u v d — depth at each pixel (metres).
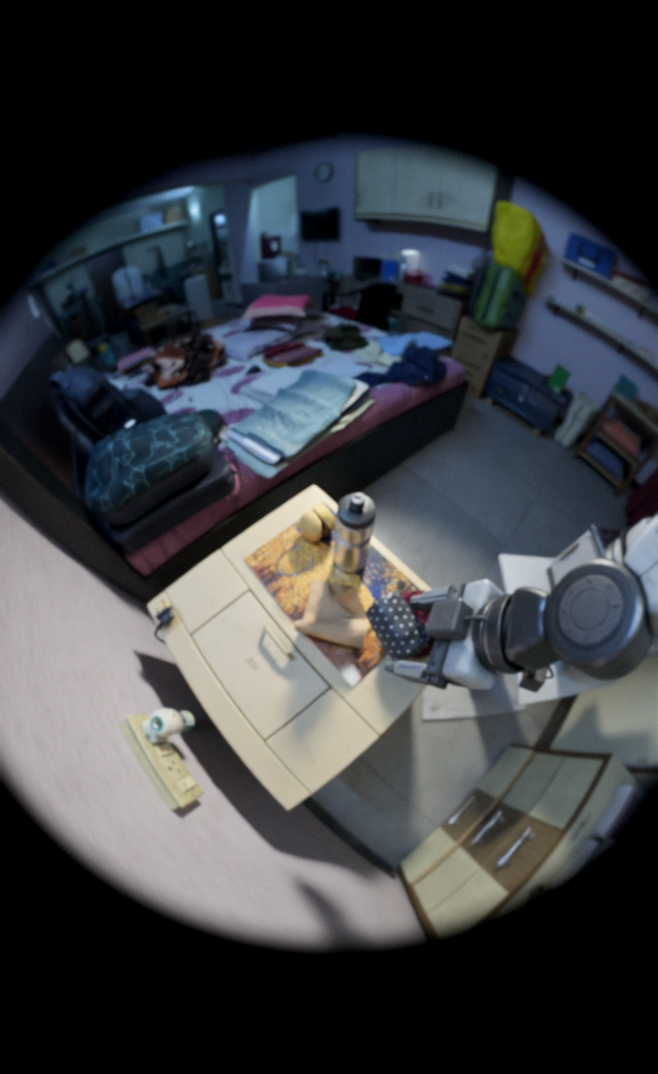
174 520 0.715
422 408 1.289
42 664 0.244
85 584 0.518
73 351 1.190
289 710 0.464
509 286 1.204
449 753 0.829
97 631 0.457
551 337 1.532
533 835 0.351
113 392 0.649
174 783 0.296
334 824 0.658
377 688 0.488
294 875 0.306
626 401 1.137
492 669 0.203
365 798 0.751
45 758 0.147
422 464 1.588
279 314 1.232
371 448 1.222
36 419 0.451
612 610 0.107
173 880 0.144
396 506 1.419
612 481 1.535
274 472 0.838
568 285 1.108
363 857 0.559
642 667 0.552
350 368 1.227
